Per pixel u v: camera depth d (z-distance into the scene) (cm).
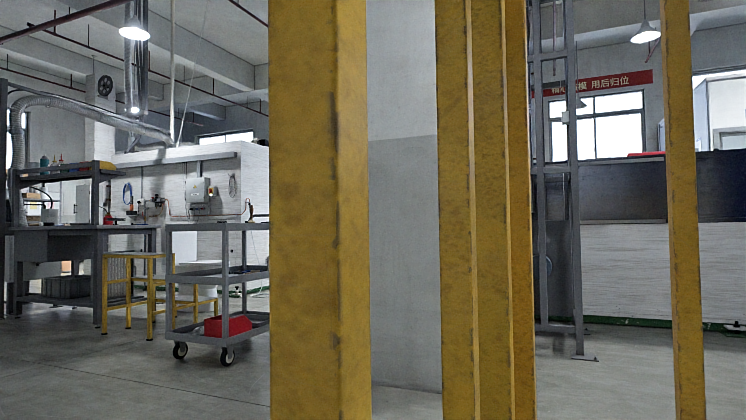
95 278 334.6
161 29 771.8
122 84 1023.1
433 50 199.0
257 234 516.8
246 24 807.7
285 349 11.2
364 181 12.3
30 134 1003.2
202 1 724.4
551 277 278.8
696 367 42.7
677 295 43.5
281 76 11.5
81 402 189.1
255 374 222.5
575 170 248.7
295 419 11.0
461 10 28.4
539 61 258.3
